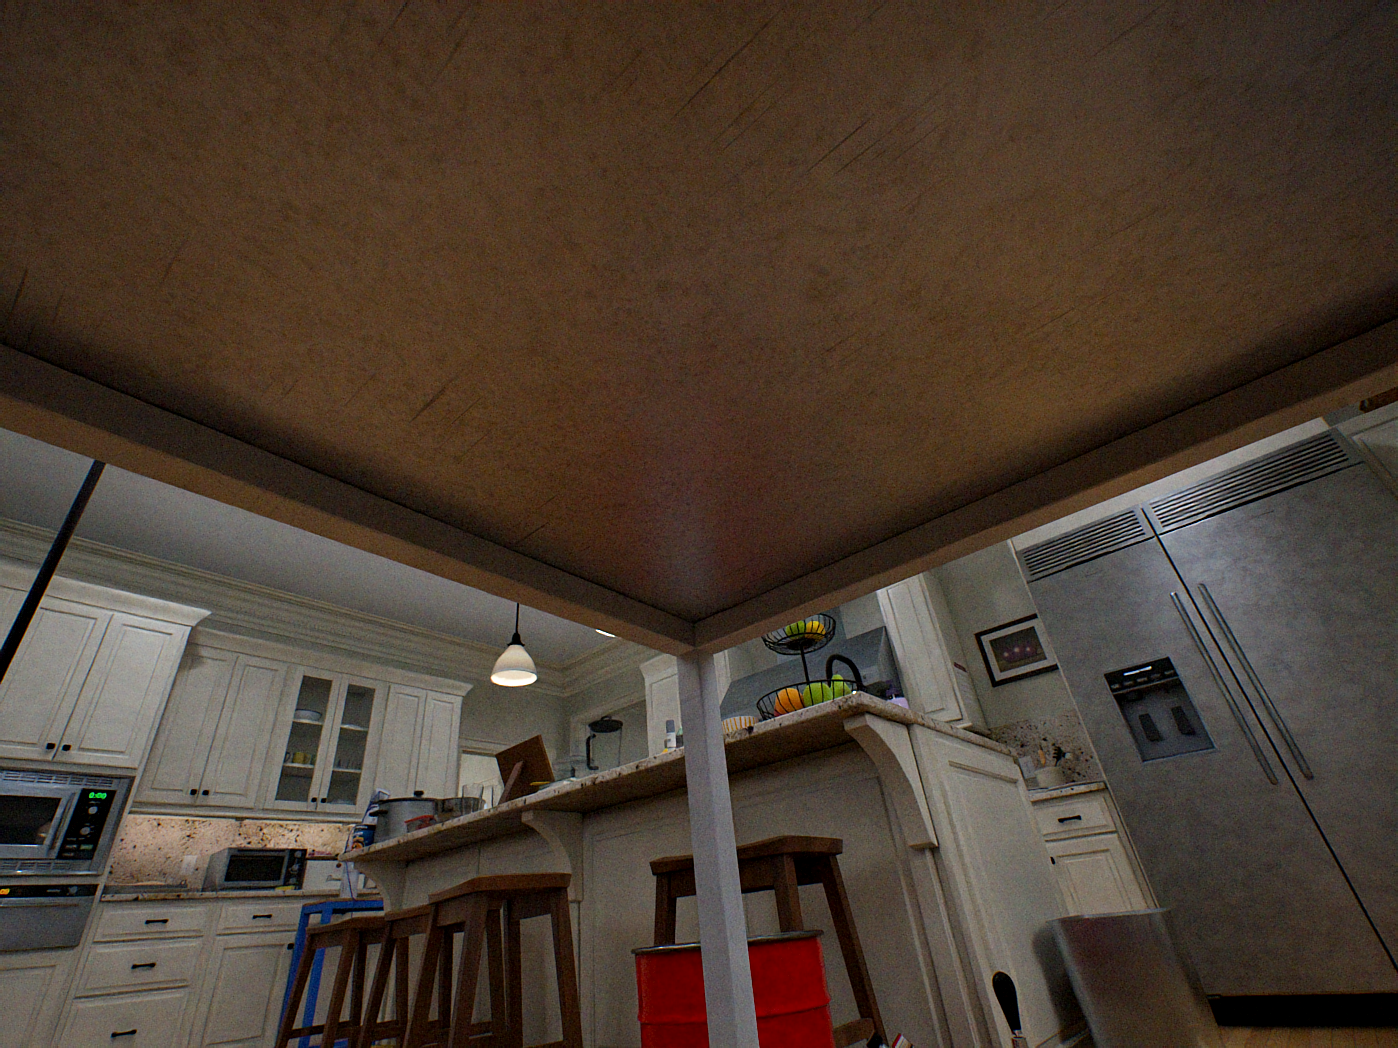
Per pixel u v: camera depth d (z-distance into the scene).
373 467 0.487
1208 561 2.908
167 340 0.375
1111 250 0.378
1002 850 1.638
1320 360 0.465
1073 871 2.916
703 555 0.644
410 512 0.533
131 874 3.838
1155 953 1.374
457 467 0.495
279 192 0.309
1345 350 0.458
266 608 4.960
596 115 0.293
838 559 0.676
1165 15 0.278
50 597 3.623
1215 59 0.295
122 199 0.306
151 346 0.377
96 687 3.599
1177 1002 1.330
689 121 0.298
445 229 0.332
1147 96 0.306
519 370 0.418
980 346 0.435
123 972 3.231
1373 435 2.937
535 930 2.241
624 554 0.629
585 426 0.468
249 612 4.869
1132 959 1.393
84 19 0.248
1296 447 2.842
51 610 3.592
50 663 3.496
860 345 0.425
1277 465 2.981
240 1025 3.473
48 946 3.070
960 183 0.335
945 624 4.165
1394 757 2.339
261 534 4.246
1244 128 0.324
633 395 0.446
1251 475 3.036
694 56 0.276
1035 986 1.450
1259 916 2.433
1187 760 2.725
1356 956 2.245
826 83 0.290
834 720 1.507
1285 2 0.278
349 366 0.403
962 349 0.436
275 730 4.434
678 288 0.375
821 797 1.693
